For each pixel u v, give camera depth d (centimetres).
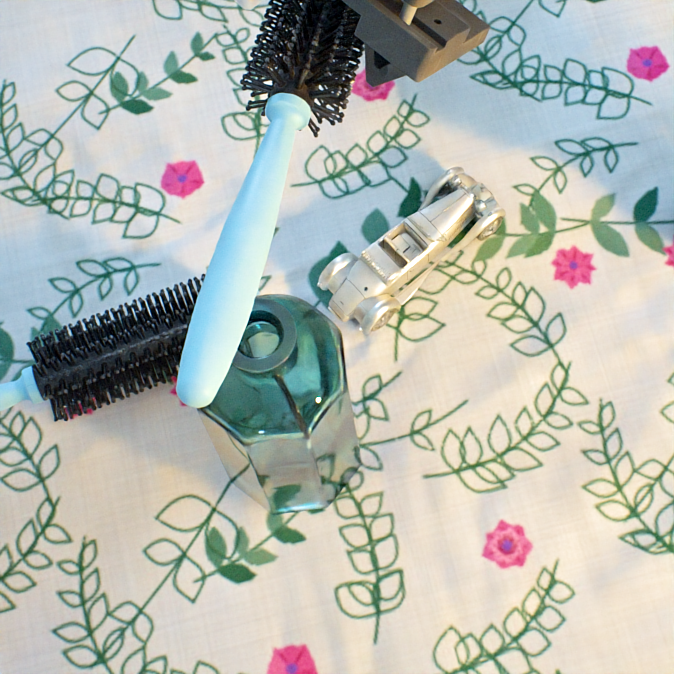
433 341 75.3
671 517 71.4
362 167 79.4
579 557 70.7
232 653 69.3
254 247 54.6
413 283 76.1
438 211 75.6
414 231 75.4
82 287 77.0
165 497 72.4
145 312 72.9
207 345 52.2
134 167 79.8
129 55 82.6
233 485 72.6
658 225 77.6
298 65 59.4
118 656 69.4
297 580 70.6
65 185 79.4
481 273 76.8
